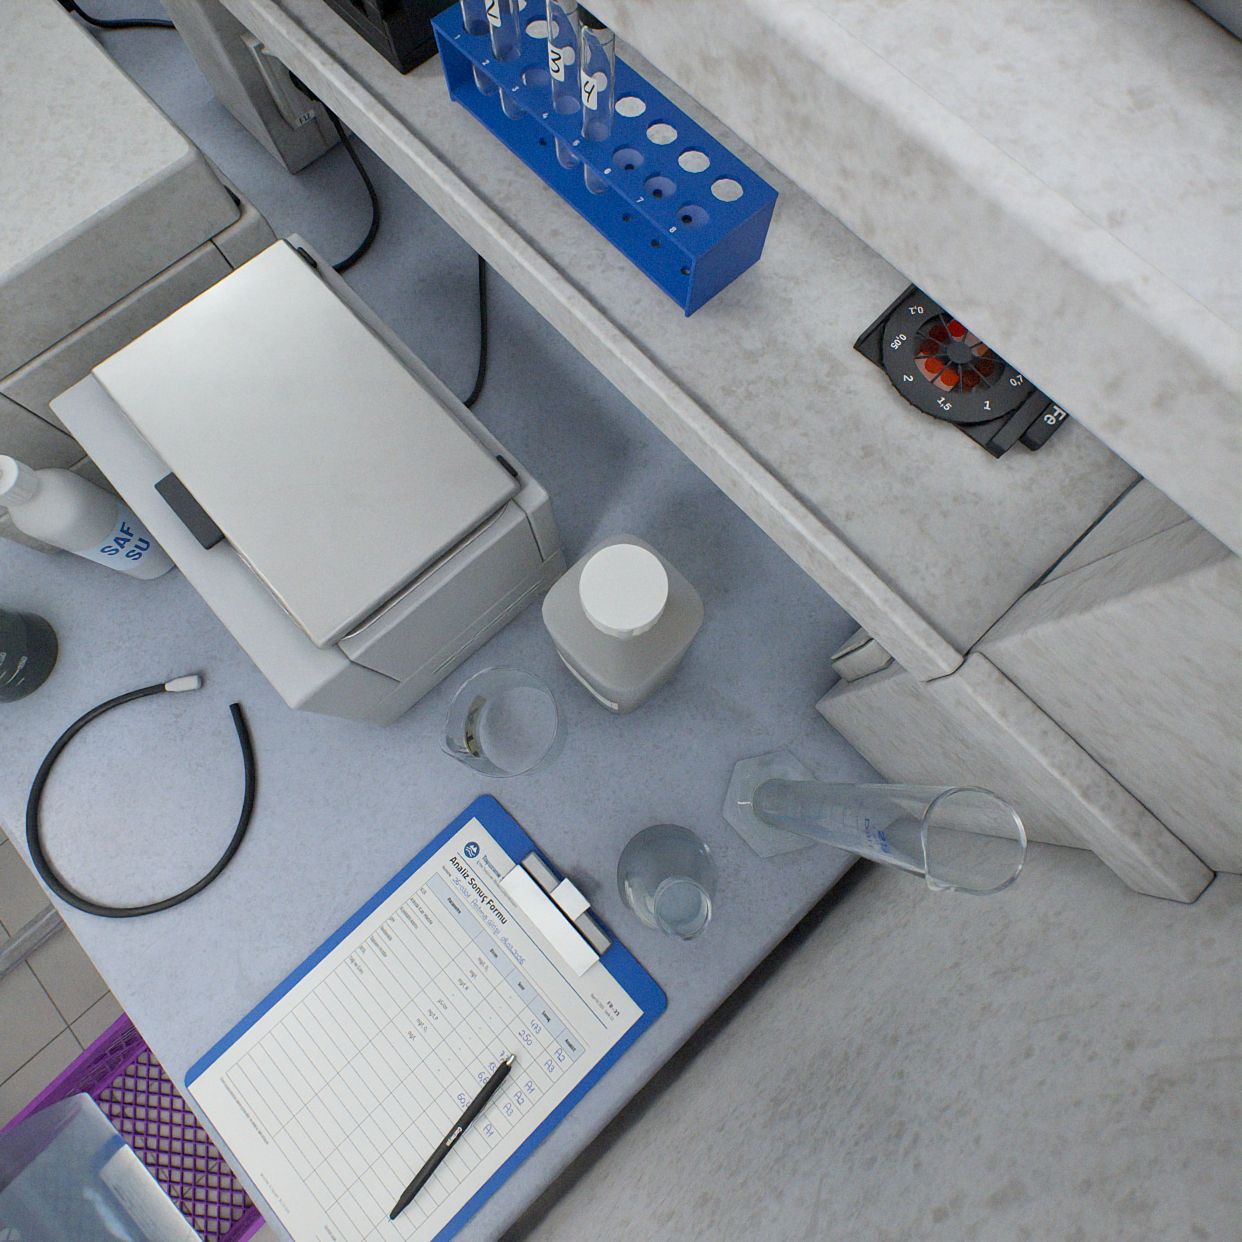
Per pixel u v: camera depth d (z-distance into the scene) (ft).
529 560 1.668
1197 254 0.518
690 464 2.118
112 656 1.965
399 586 1.358
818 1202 1.043
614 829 1.856
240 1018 1.740
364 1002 1.740
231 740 1.909
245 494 1.390
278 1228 1.633
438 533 1.372
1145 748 0.895
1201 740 0.803
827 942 1.759
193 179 1.519
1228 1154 0.674
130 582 2.019
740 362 1.201
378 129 1.291
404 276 2.279
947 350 1.188
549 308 1.250
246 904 1.806
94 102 1.517
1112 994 0.938
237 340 1.477
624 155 1.280
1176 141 0.544
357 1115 1.679
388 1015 1.733
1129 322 0.475
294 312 1.494
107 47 2.513
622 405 2.167
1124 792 0.988
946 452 1.160
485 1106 1.669
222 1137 1.667
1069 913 1.139
